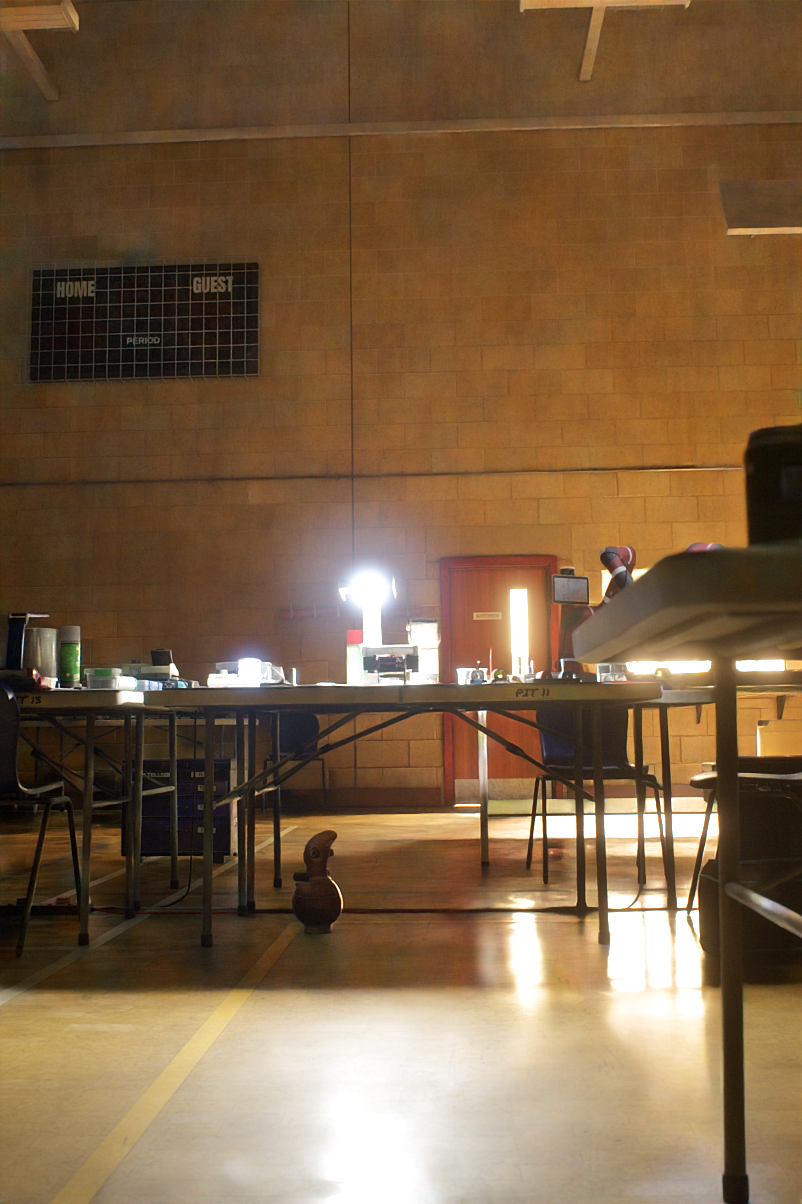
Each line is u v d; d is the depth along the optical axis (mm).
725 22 10762
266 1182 1631
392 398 10502
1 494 10551
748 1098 1970
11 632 4414
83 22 11022
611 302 10514
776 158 10599
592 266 10558
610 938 3541
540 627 10316
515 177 10678
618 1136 1798
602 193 10629
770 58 10706
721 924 1553
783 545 1047
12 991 2885
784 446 1055
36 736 9494
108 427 10578
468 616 10352
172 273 10527
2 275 10777
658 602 965
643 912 4038
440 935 3643
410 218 10676
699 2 10793
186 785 5837
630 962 3166
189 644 10333
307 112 10829
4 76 10994
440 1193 1584
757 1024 2469
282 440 10498
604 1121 1869
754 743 10042
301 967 3165
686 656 1595
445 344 10533
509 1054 2275
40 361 10555
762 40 10728
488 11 10866
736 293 10477
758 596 917
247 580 10374
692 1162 1681
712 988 2825
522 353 10495
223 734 10235
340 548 10371
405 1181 1629
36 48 11012
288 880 5083
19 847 6745
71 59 10985
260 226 10726
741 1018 1542
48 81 10667
